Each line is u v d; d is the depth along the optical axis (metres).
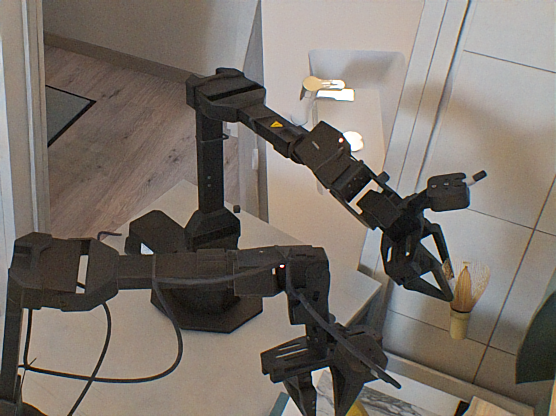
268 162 2.125
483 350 1.711
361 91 2.350
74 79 3.557
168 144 3.215
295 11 2.329
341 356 0.987
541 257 1.542
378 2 2.342
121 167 3.101
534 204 1.494
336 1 2.344
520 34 1.353
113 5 3.516
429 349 1.774
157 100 3.446
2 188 2.133
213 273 1.047
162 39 3.491
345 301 1.631
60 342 1.540
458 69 1.430
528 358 1.553
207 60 3.443
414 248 1.112
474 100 1.446
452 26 1.393
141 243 1.688
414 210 1.137
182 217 1.811
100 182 3.032
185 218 1.809
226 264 1.051
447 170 1.538
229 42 3.351
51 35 3.738
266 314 1.602
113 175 3.064
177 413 1.426
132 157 3.149
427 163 1.559
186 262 1.070
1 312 2.441
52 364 1.501
